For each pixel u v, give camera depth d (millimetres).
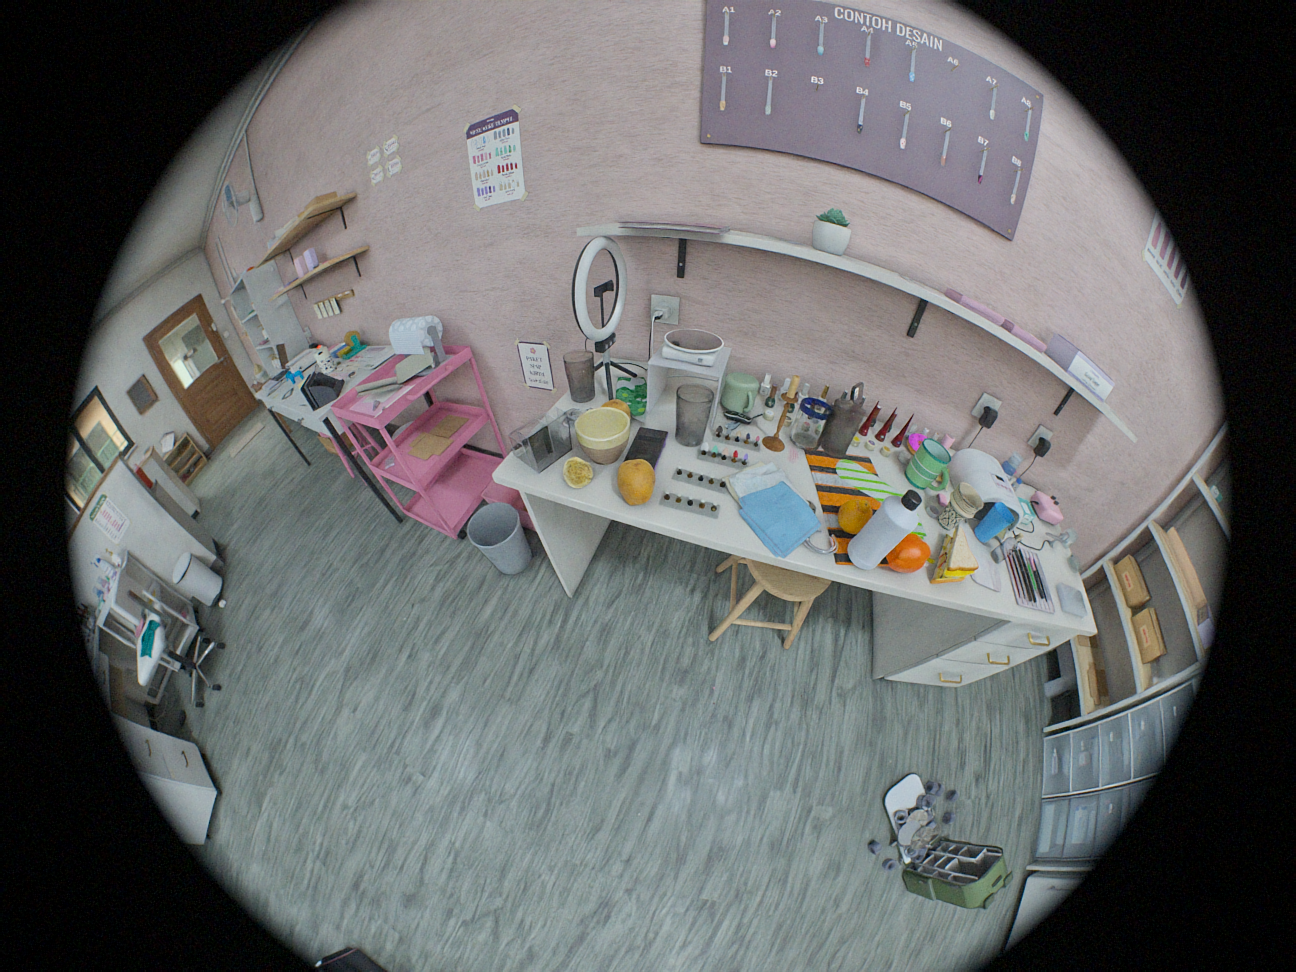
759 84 314
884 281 447
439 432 1319
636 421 787
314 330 1395
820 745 858
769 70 279
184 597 700
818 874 520
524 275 874
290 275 1043
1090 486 527
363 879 341
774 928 391
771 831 666
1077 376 325
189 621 626
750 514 592
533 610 1213
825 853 574
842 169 416
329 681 866
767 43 222
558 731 914
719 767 840
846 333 712
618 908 487
